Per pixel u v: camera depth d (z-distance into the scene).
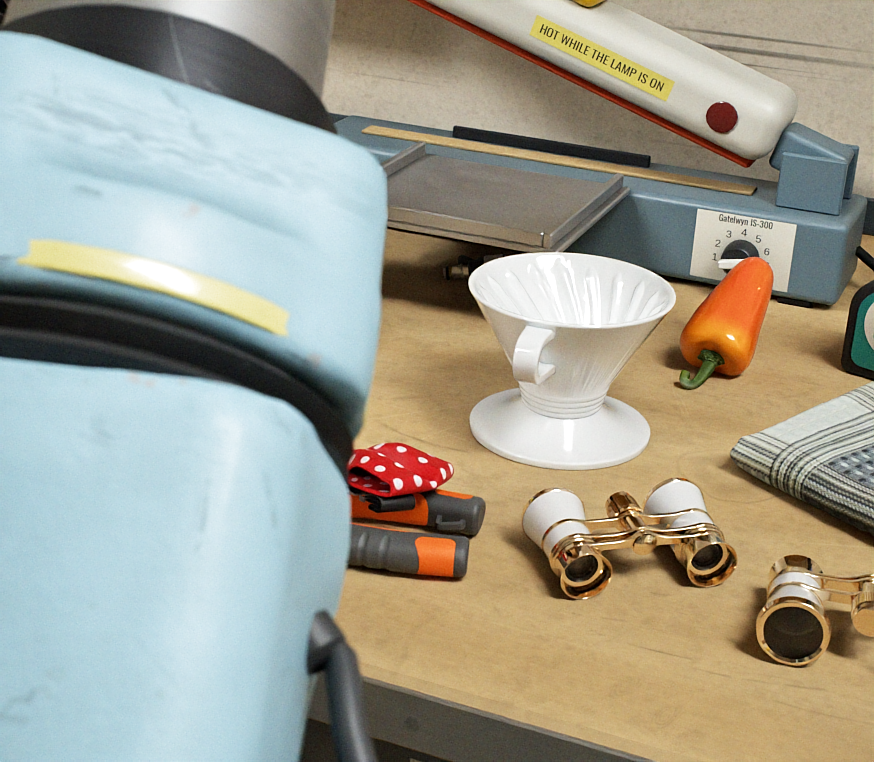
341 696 0.257
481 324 1.071
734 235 1.126
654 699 0.686
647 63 1.115
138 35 0.281
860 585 0.731
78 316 0.244
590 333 0.843
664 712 0.677
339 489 0.270
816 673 0.710
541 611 0.745
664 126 1.150
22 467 0.232
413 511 0.803
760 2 1.273
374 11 1.406
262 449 0.237
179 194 0.264
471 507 0.796
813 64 1.274
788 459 0.856
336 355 0.264
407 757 0.728
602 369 0.874
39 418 0.234
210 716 0.222
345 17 1.419
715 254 1.136
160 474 0.232
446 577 0.769
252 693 0.229
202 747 0.220
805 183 1.111
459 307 1.098
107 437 0.234
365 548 0.761
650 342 1.057
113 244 0.247
